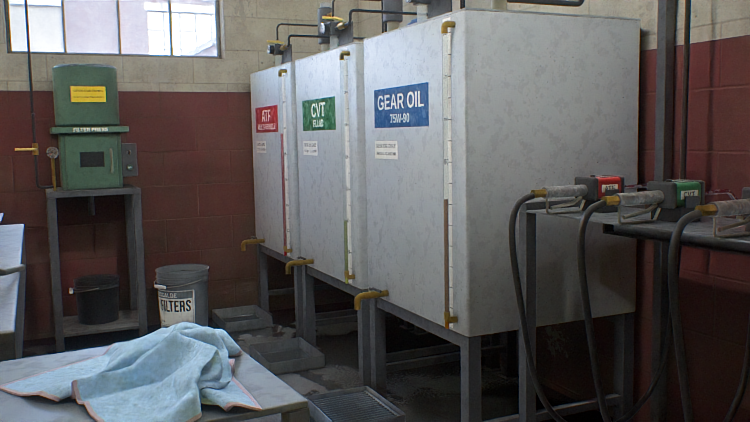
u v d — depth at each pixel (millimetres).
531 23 2381
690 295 2496
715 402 2428
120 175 3960
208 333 768
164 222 4429
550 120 2443
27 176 4098
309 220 3686
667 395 2614
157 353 736
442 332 2554
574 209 2282
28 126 4080
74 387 707
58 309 3809
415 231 2661
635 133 2601
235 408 683
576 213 2171
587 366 2991
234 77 4535
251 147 4615
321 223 3534
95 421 658
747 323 2300
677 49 2486
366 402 2961
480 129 2332
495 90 2344
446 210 2378
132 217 4292
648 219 1992
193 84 4436
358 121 3081
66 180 3850
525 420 2351
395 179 2784
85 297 3991
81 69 3826
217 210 4557
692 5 2420
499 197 2383
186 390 668
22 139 4073
